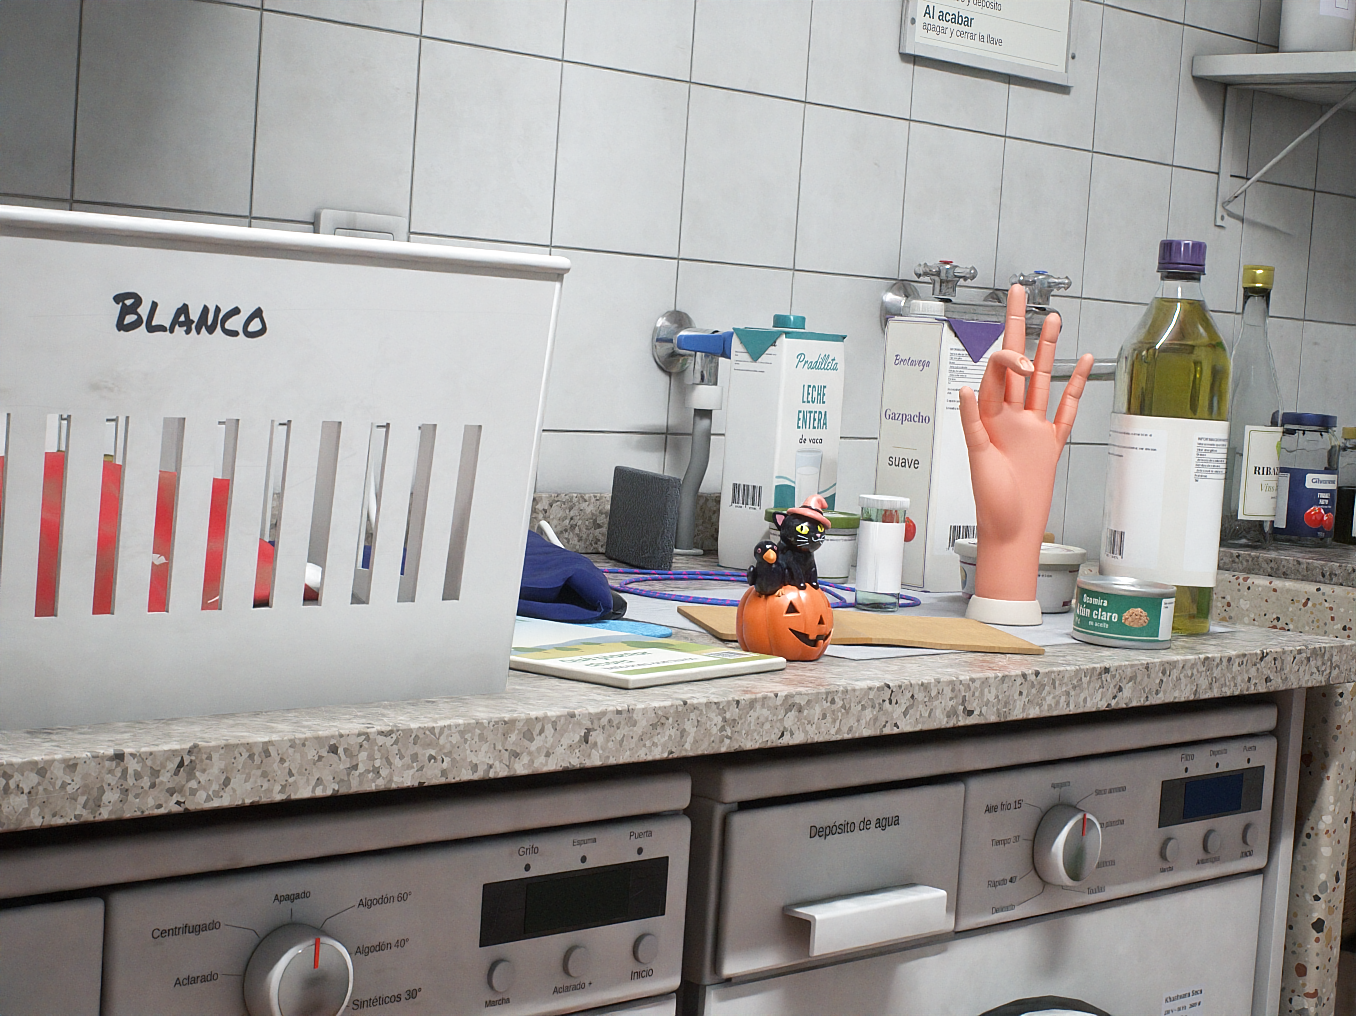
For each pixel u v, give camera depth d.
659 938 1.361
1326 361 2.951
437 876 1.240
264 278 1.132
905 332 1.954
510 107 1.991
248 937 1.159
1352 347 2.992
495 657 1.270
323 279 1.156
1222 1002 1.806
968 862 1.559
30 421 1.056
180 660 1.131
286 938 1.160
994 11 2.421
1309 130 2.674
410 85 1.916
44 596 1.180
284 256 1.138
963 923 1.562
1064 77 2.506
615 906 1.333
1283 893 1.835
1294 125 2.849
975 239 2.442
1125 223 2.624
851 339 2.321
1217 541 1.753
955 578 1.951
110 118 1.727
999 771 1.583
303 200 1.853
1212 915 1.785
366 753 1.140
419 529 1.336
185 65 1.767
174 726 1.110
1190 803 1.739
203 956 1.141
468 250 1.215
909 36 2.325
